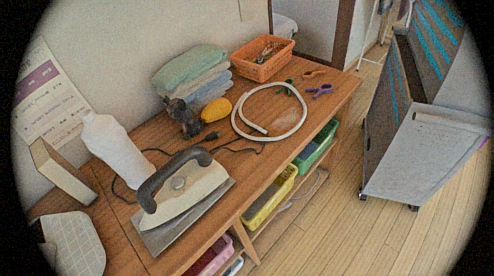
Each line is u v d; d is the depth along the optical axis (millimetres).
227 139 645
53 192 583
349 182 1289
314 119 657
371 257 993
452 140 694
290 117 674
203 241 451
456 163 757
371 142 1216
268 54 925
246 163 577
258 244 1036
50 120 519
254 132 651
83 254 418
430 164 817
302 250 1067
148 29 616
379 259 979
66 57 488
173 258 432
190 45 749
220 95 783
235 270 884
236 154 602
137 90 683
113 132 424
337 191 1261
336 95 721
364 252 1014
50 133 531
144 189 396
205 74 690
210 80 713
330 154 1150
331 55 2064
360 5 1646
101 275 401
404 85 769
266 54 901
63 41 465
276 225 1089
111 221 503
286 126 651
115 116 666
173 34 683
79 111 571
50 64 463
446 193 1136
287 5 2051
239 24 863
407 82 756
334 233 1102
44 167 415
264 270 1025
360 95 1814
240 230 601
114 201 542
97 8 489
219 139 649
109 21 527
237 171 563
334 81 775
